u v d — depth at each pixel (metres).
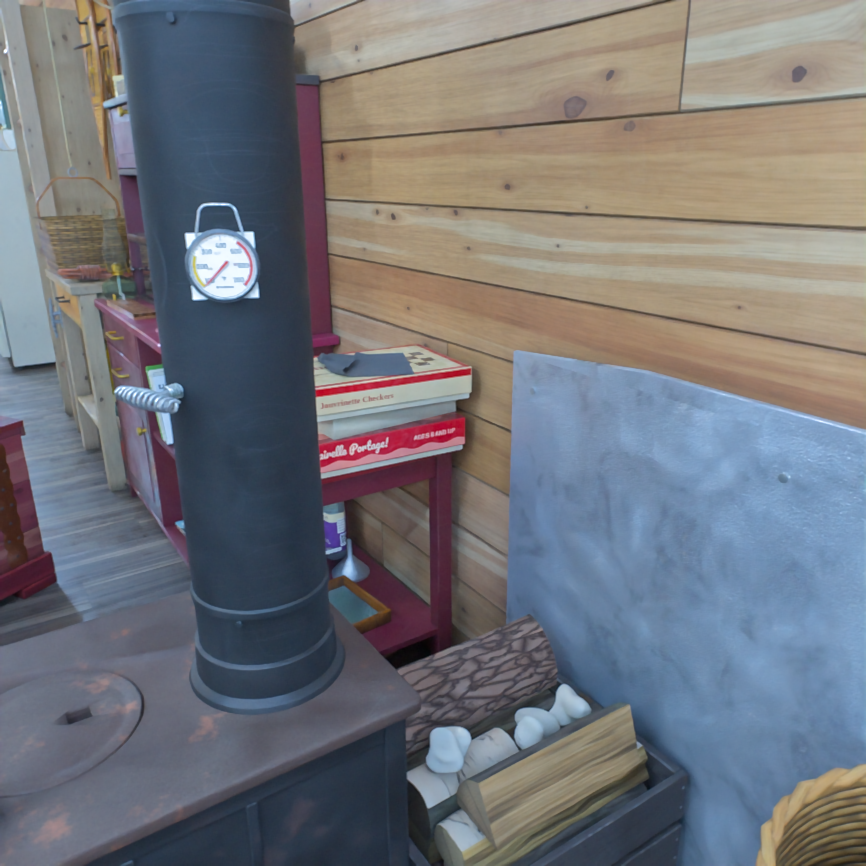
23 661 0.908
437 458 1.595
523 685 1.225
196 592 0.815
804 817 0.739
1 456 2.077
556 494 1.317
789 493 0.935
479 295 1.464
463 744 1.075
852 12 0.811
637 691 1.239
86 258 2.885
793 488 0.930
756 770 1.063
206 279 0.662
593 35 1.109
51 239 2.813
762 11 0.892
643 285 1.117
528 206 1.298
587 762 1.051
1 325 4.619
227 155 0.644
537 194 1.274
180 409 0.732
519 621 1.298
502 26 1.268
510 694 1.212
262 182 0.665
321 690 0.847
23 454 2.137
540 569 1.400
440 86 1.444
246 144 0.648
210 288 0.665
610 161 1.128
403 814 0.885
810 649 0.952
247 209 0.664
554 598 1.378
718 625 1.068
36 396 4.195
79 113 3.671
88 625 0.979
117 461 2.903
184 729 0.794
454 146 1.444
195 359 0.702
